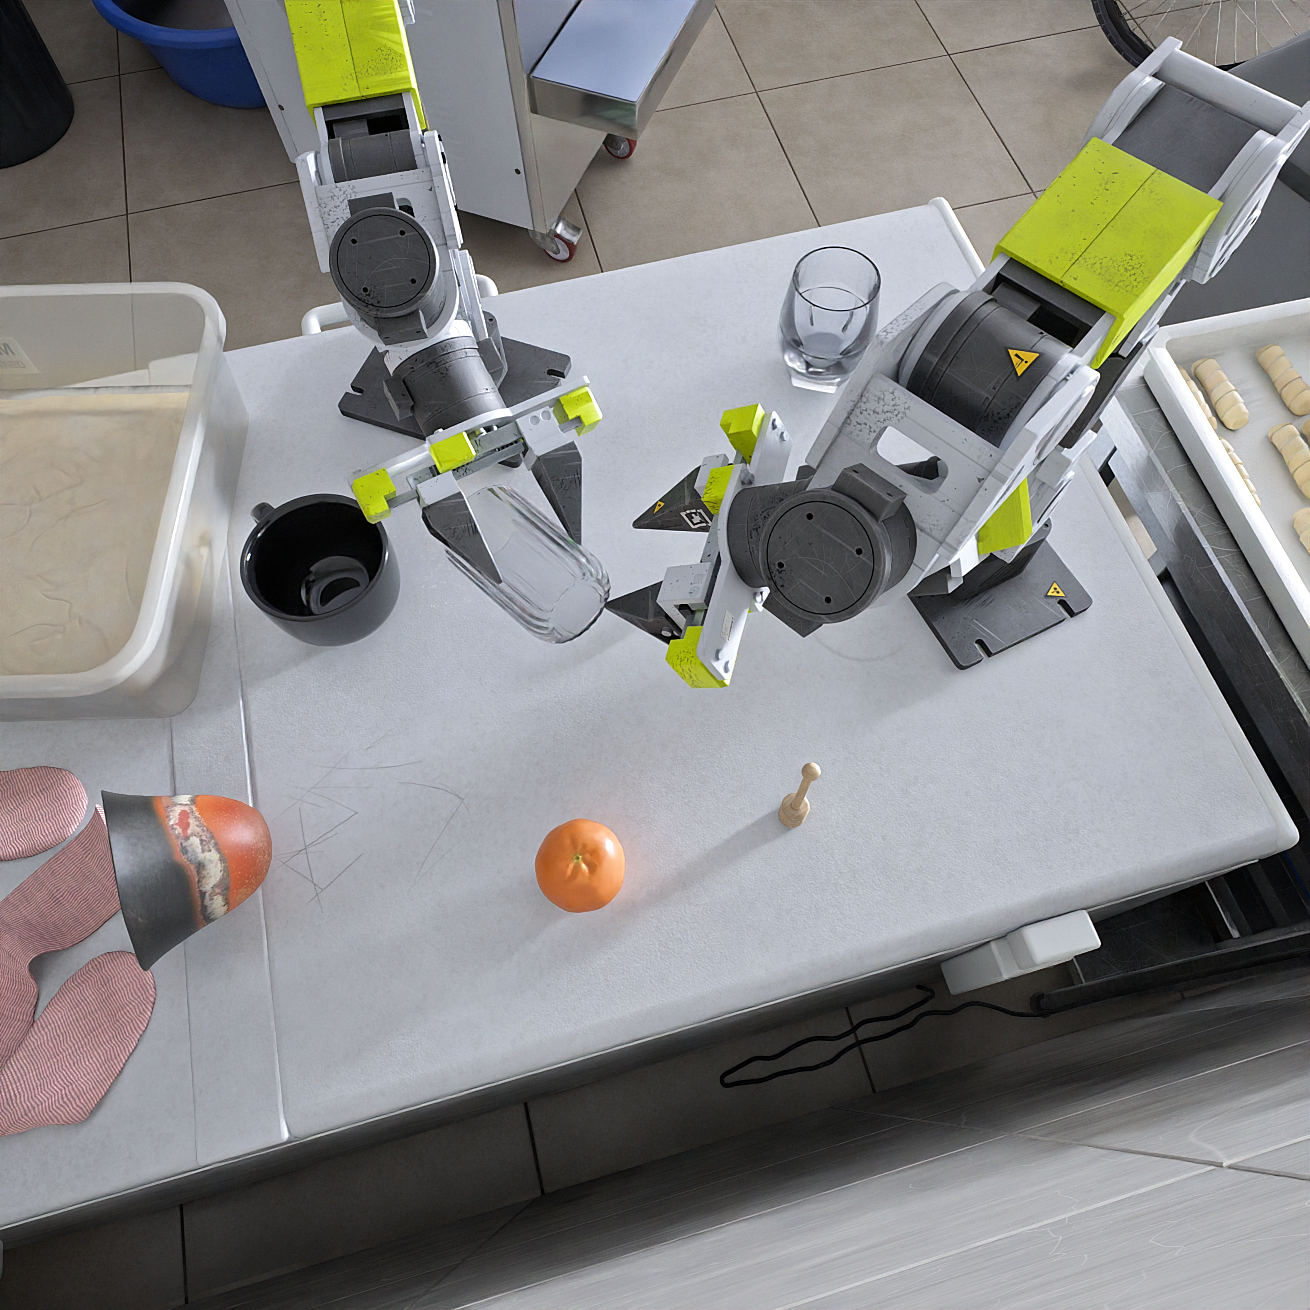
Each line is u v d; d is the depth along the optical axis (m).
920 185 2.256
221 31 2.131
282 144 2.340
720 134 2.337
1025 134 2.324
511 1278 0.693
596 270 2.157
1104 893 0.691
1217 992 1.422
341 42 0.576
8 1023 0.654
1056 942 0.680
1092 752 0.729
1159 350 0.868
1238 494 0.804
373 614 0.729
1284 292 1.494
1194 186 0.428
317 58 0.574
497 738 0.739
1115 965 1.383
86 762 0.735
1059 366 0.398
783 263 0.941
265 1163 0.867
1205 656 1.283
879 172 2.276
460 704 0.751
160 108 2.400
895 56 2.450
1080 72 2.416
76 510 0.771
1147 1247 0.333
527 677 0.760
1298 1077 0.563
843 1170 0.737
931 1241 0.432
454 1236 1.157
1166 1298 0.281
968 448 0.396
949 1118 0.865
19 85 2.199
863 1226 0.508
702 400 0.872
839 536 0.389
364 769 0.730
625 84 1.732
